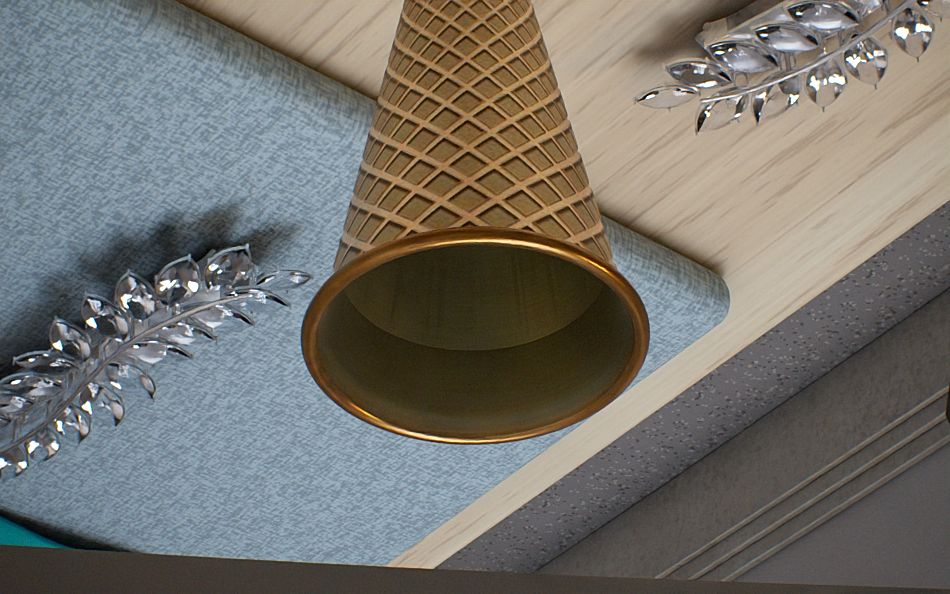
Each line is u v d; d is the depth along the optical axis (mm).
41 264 457
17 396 478
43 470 512
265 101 423
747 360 1952
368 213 312
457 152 313
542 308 336
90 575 153
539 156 315
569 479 2081
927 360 1871
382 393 328
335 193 443
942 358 1858
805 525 1931
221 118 426
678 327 477
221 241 453
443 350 336
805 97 443
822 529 1924
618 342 321
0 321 470
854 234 475
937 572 1797
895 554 1843
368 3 421
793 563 1937
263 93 422
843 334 1928
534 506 2113
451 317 339
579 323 331
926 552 1815
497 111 319
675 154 455
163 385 488
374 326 331
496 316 339
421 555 564
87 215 446
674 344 482
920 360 1878
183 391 490
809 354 1948
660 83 426
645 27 428
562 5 423
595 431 526
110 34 409
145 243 453
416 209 306
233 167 437
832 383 1956
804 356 1950
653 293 469
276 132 429
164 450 507
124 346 456
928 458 1854
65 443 504
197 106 423
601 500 2108
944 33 430
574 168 321
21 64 414
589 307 329
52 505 522
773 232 474
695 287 472
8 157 433
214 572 154
